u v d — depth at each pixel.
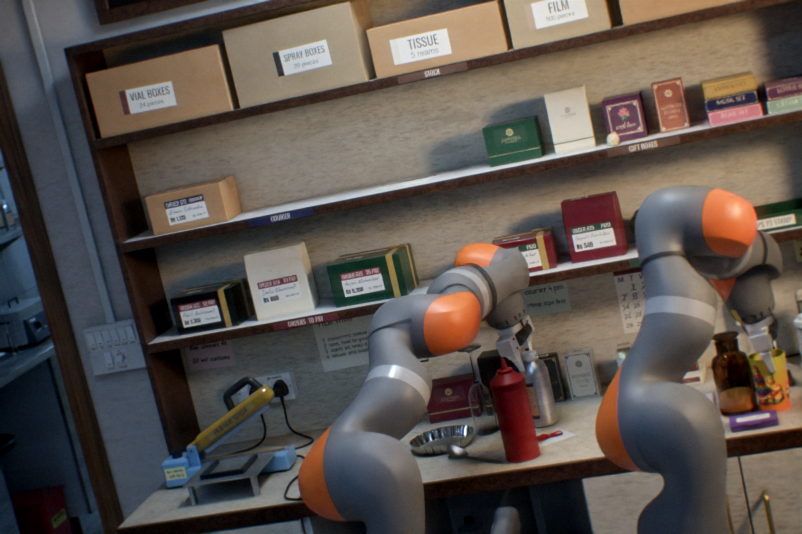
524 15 3.571
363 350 4.027
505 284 3.464
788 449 3.246
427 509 3.782
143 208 4.068
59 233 4.154
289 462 3.774
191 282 4.085
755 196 3.738
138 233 4.006
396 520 2.884
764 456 3.258
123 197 3.954
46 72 4.048
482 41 3.606
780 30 3.644
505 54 3.582
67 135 4.086
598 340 3.894
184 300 3.925
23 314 6.472
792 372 3.644
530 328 3.642
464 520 3.863
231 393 3.788
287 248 3.873
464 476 3.420
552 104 3.653
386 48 3.648
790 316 3.783
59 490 6.401
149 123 3.812
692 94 3.717
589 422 3.612
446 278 3.367
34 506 6.496
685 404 2.764
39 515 6.257
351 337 4.026
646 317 2.886
